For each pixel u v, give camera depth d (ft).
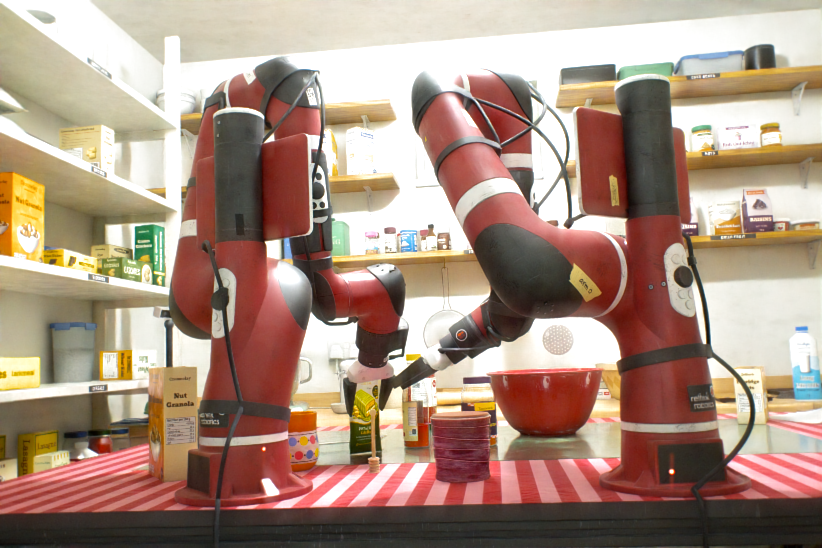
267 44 9.626
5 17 5.392
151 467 4.564
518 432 6.059
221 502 3.464
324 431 6.817
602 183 3.607
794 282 8.947
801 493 3.228
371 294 4.580
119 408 8.469
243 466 3.595
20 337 6.755
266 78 4.414
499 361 9.229
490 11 8.957
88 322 7.913
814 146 8.451
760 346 8.913
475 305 9.334
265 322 3.781
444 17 9.065
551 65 9.549
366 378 4.967
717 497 3.219
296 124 4.395
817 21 9.241
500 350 9.242
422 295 9.419
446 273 9.416
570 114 9.456
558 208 9.348
